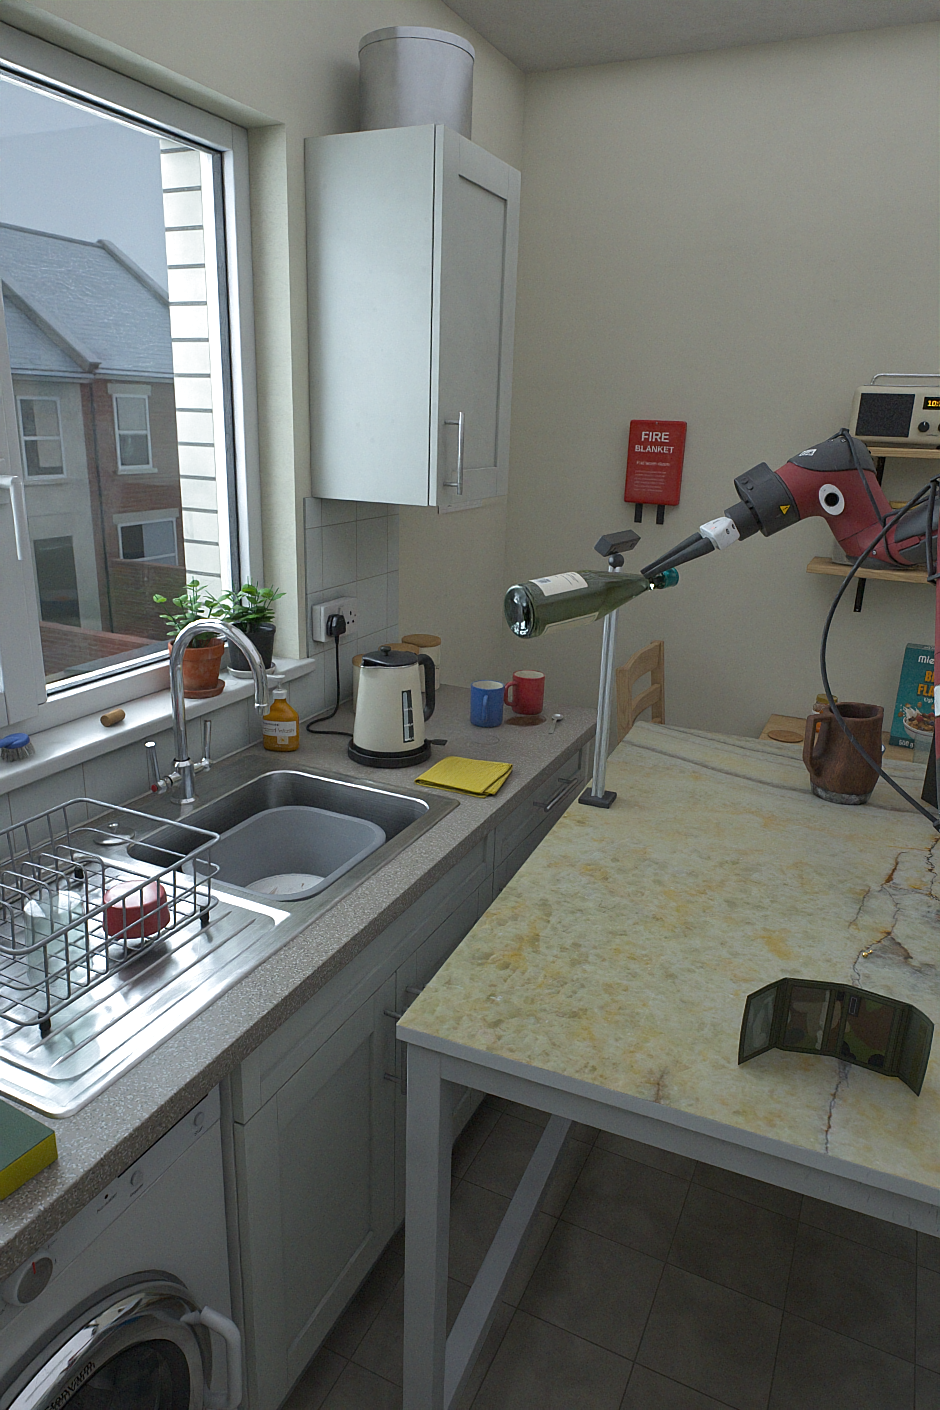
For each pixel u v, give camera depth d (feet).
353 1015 4.699
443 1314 4.131
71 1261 3.244
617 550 5.216
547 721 7.382
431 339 6.166
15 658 5.038
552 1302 5.759
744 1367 5.401
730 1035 3.597
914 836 5.399
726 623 9.501
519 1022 3.634
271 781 6.170
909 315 8.114
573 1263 6.029
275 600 7.026
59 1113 3.149
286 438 6.609
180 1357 3.752
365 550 7.651
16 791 4.883
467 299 6.454
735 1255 6.125
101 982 3.778
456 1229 6.252
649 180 8.739
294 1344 4.700
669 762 6.438
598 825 5.409
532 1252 6.098
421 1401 4.184
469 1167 6.769
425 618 8.873
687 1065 3.423
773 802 5.818
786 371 8.653
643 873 4.856
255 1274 4.223
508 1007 3.723
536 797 6.856
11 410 4.861
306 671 7.019
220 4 5.337
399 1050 5.277
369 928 4.422
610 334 9.258
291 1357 4.671
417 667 6.347
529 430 9.879
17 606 4.998
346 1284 5.127
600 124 8.798
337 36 6.329
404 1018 3.635
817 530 8.894
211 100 5.579
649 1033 3.594
